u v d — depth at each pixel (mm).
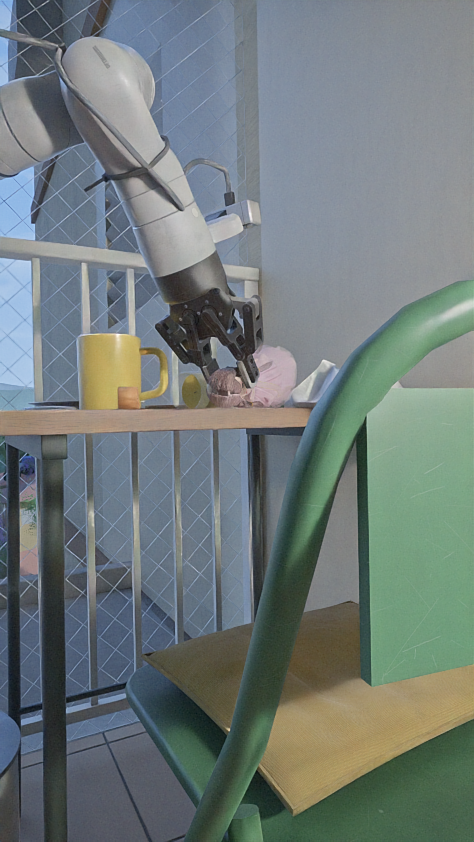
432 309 211
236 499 1355
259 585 1194
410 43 861
